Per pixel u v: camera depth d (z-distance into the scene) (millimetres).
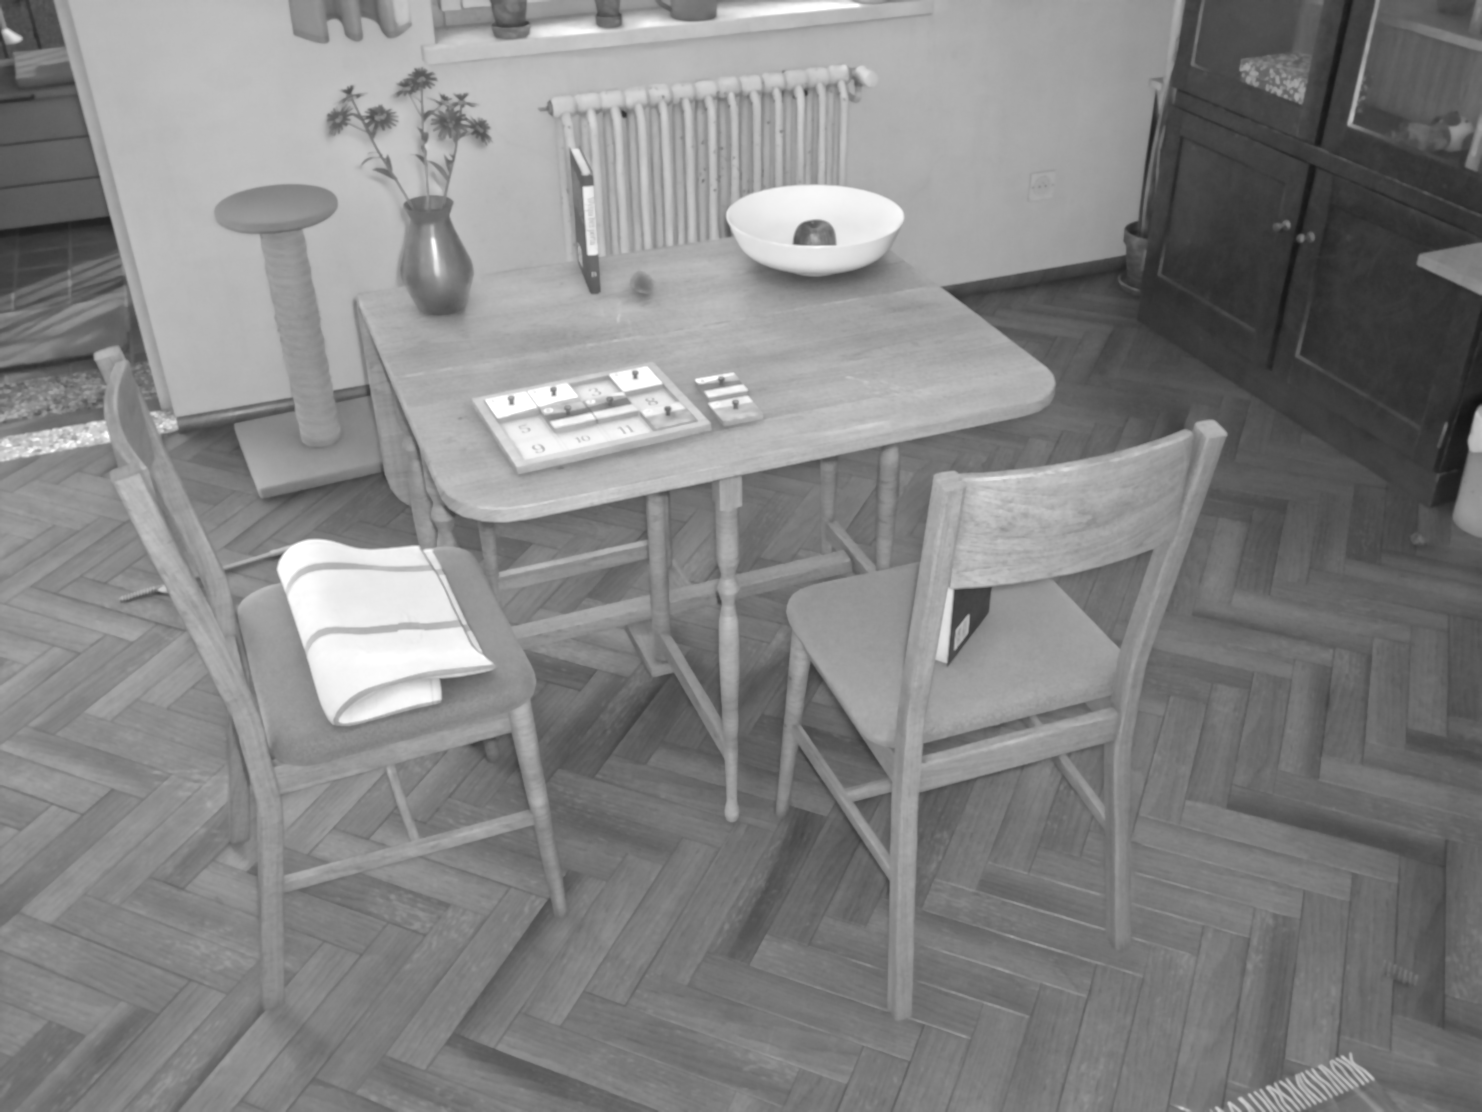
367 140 3320
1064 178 4127
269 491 3213
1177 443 1642
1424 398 3105
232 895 2213
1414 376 3119
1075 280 4283
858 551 2775
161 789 2416
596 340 2158
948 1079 1928
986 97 3891
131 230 3223
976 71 3838
